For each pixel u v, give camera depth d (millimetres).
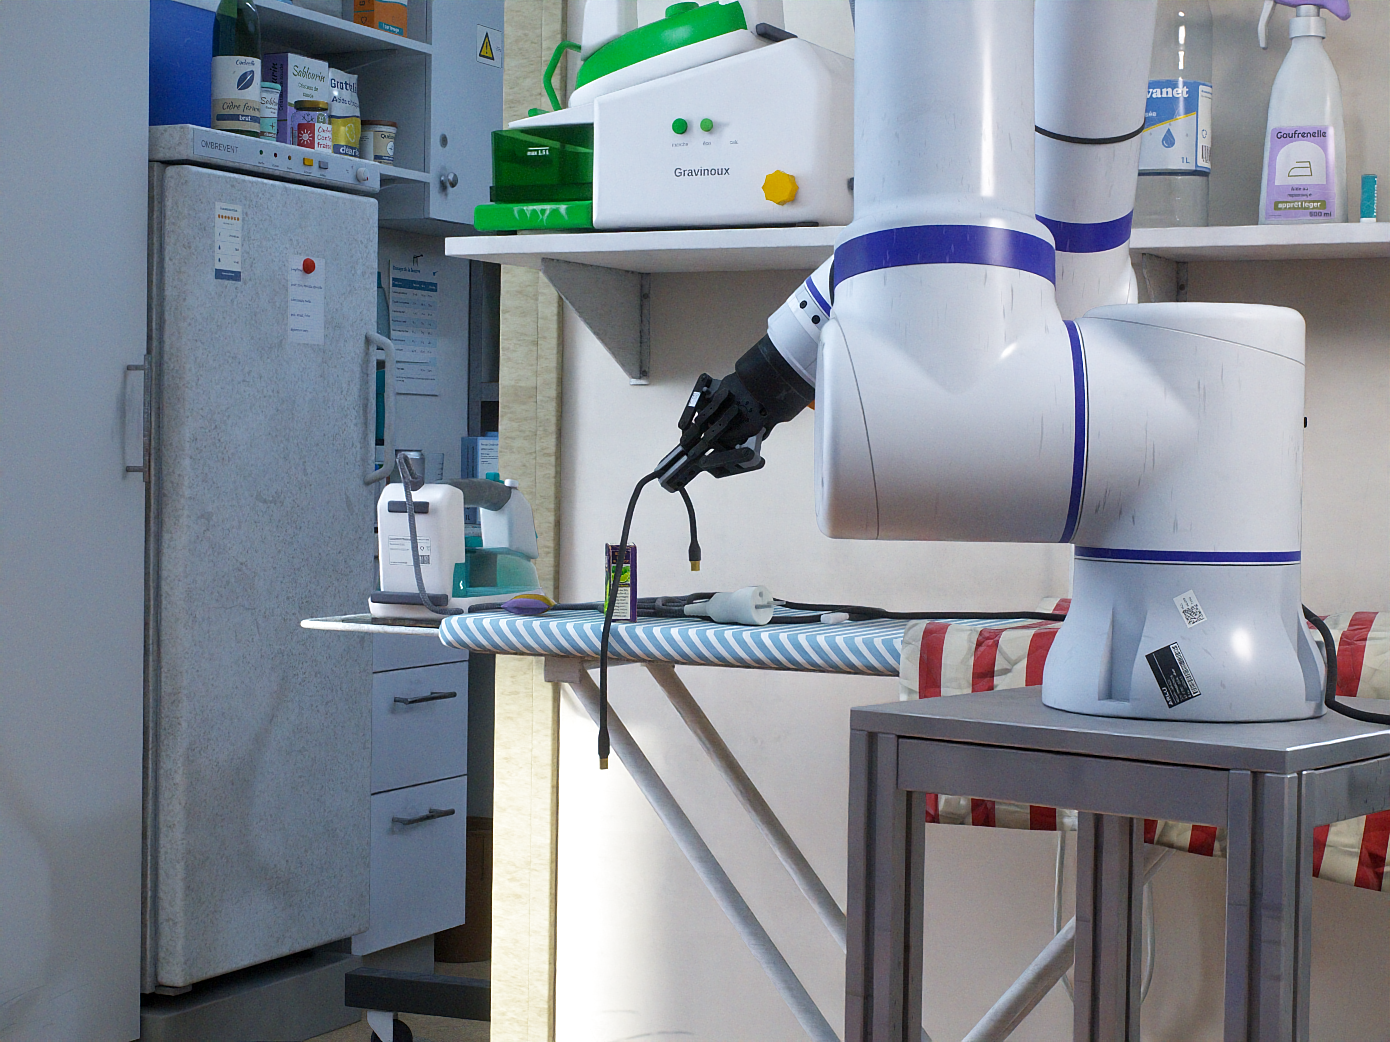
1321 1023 2465
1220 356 1670
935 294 1686
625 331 2751
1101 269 2076
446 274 5744
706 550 2758
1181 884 2526
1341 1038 2457
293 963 4391
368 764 4428
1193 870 2520
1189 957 2523
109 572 3868
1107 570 1707
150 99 4208
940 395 1674
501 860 2871
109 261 3848
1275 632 1684
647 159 2493
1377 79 2425
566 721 2841
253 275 4083
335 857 4342
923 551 2643
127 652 3912
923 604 2645
